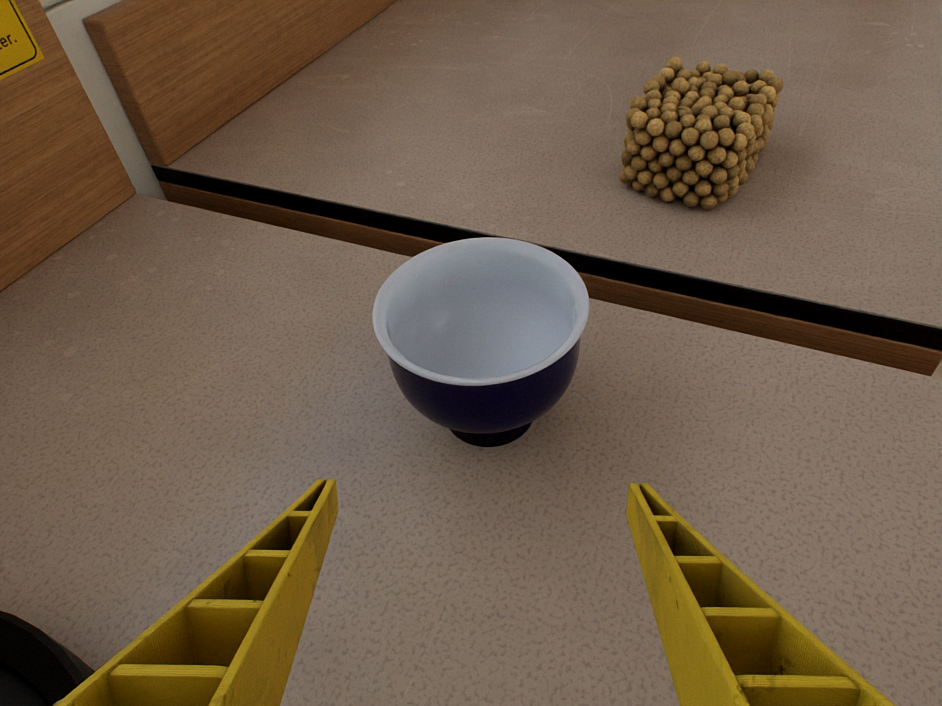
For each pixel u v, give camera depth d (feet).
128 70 1.263
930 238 1.050
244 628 0.336
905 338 0.949
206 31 1.404
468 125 1.429
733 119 1.100
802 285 0.996
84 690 0.276
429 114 1.479
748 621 0.329
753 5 1.779
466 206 1.213
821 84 1.437
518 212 1.187
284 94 1.611
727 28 1.685
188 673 0.287
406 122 1.461
